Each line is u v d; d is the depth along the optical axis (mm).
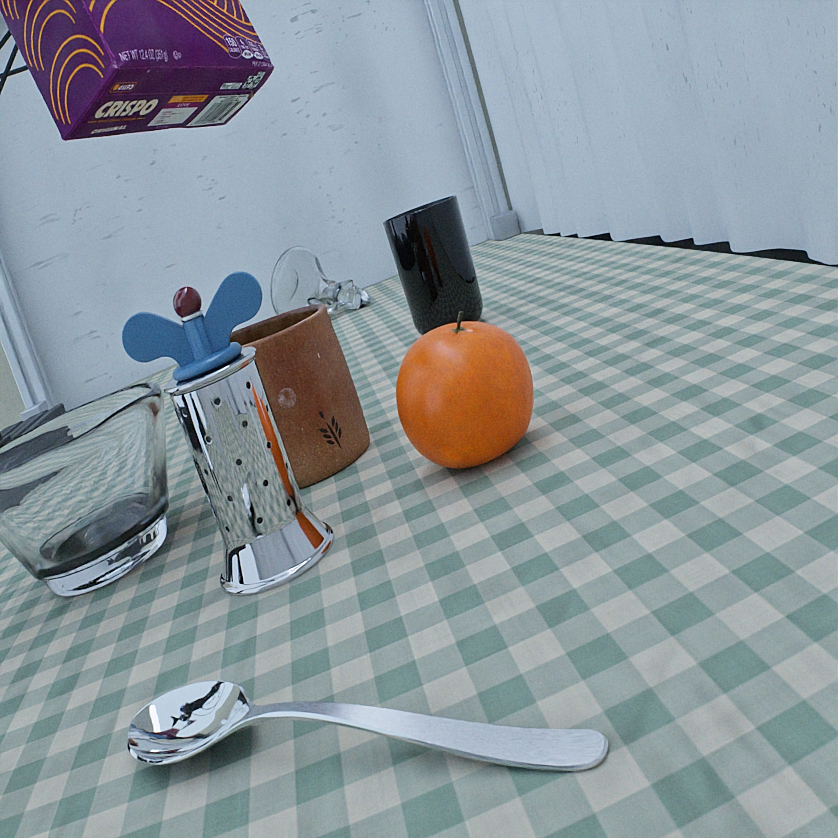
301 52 1192
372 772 221
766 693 192
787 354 394
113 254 1217
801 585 225
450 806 198
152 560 450
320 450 469
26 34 397
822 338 396
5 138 1137
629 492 322
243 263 1245
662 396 405
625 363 475
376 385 646
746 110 576
